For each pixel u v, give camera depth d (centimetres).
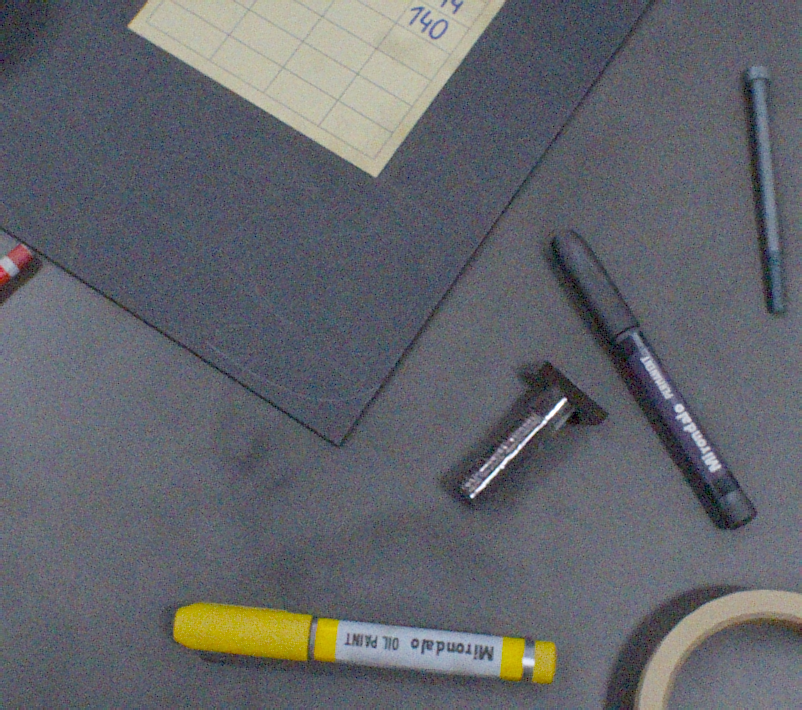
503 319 61.0
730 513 57.3
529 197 62.5
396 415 59.9
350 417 59.6
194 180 62.7
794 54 64.1
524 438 57.9
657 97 63.7
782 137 63.0
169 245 61.9
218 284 61.3
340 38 64.4
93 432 59.9
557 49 64.1
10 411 60.3
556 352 60.5
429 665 55.7
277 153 63.0
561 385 58.4
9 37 64.8
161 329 60.8
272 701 56.7
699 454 57.9
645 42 64.5
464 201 62.2
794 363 60.2
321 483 59.1
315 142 63.1
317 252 61.7
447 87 63.7
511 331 60.8
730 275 61.3
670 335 60.6
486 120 63.2
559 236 60.7
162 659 57.3
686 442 58.1
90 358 60.9
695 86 63.8
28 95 64.0
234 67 64.1
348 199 62.3
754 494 58.7
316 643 55.8
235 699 56.8
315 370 60.2
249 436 59.8
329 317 60.8
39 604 58.0
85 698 56.9
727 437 59.3
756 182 62.5
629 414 59.7
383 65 63.9
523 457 58.1
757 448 59.2
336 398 59.8
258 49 64.3
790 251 61.6
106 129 63.5
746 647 57.0
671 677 54.8
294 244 61.8
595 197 62.4
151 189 62.6
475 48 64.2
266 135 63.2
